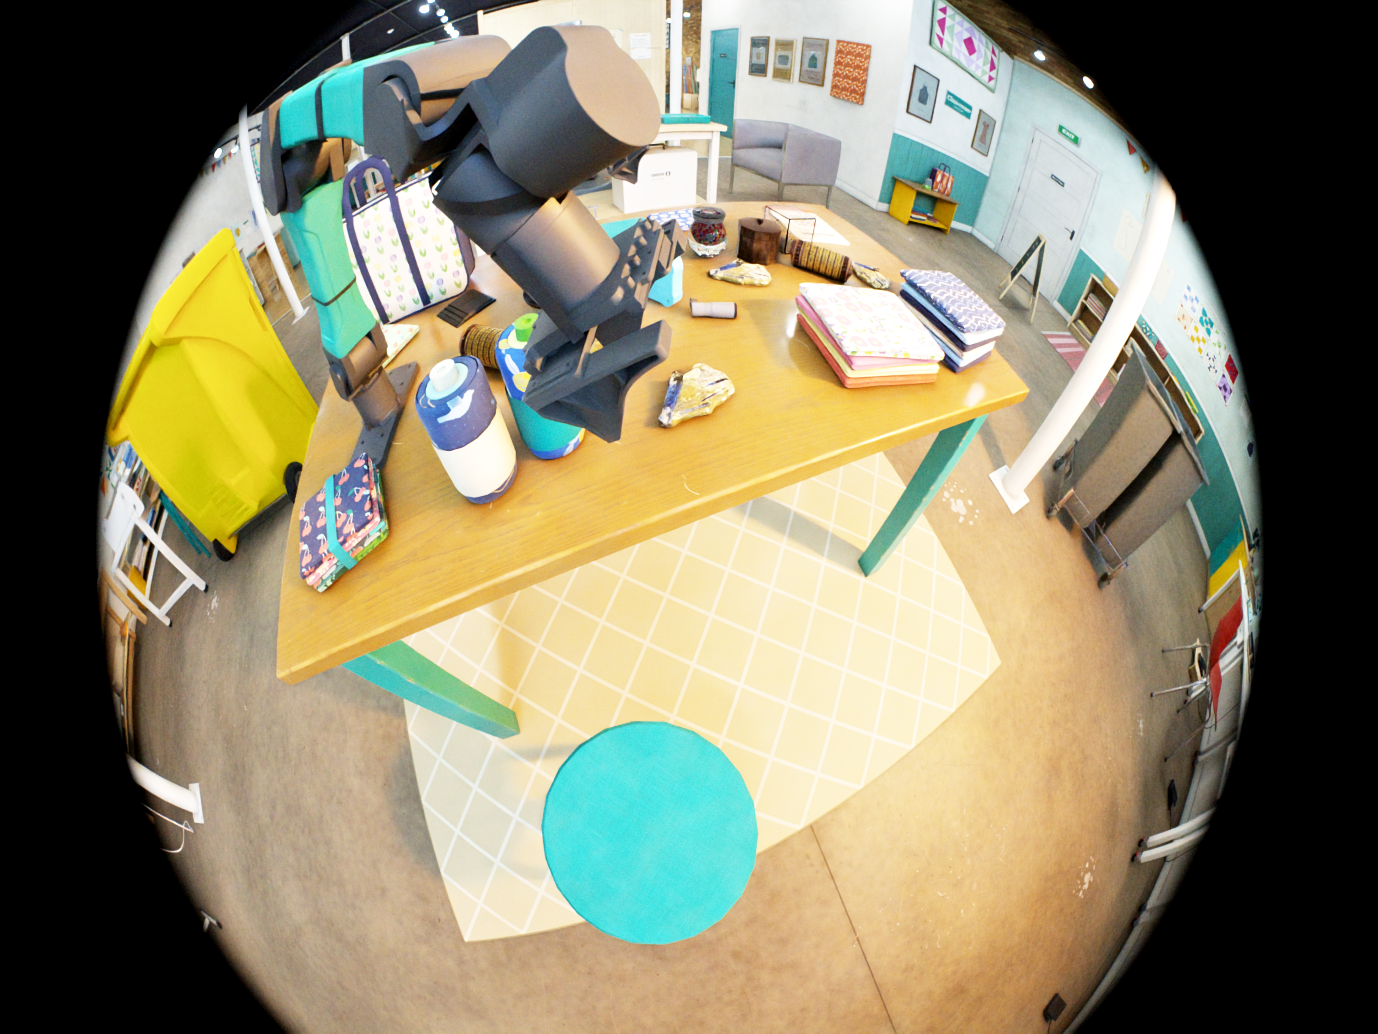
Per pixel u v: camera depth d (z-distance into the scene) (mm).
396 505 397
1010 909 654
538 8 1377
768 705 1035
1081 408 902
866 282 652
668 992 667
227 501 943
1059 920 552
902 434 467
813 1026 585
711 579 1200
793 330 546
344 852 729
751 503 1324
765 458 428
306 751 856
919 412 480
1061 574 1221
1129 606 1130
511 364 317
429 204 449
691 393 453
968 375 540
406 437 446
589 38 78
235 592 1090
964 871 764
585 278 188
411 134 93
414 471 419
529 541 378
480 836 838
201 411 627
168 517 1309
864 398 483
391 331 559
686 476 415
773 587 1191
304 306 2586
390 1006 482
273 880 563
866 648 1103
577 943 726
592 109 91
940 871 779
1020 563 1244
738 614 1152
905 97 2017
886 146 2572
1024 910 634
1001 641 1100
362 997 458
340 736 908
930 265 2555
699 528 1278
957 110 2045
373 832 787
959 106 1992
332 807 791
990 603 1168
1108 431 930
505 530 383
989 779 890
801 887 807
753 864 470
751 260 645
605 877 456
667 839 486
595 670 1071
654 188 1849
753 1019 616
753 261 646
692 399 448
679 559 1228
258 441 960
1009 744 933
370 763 888
